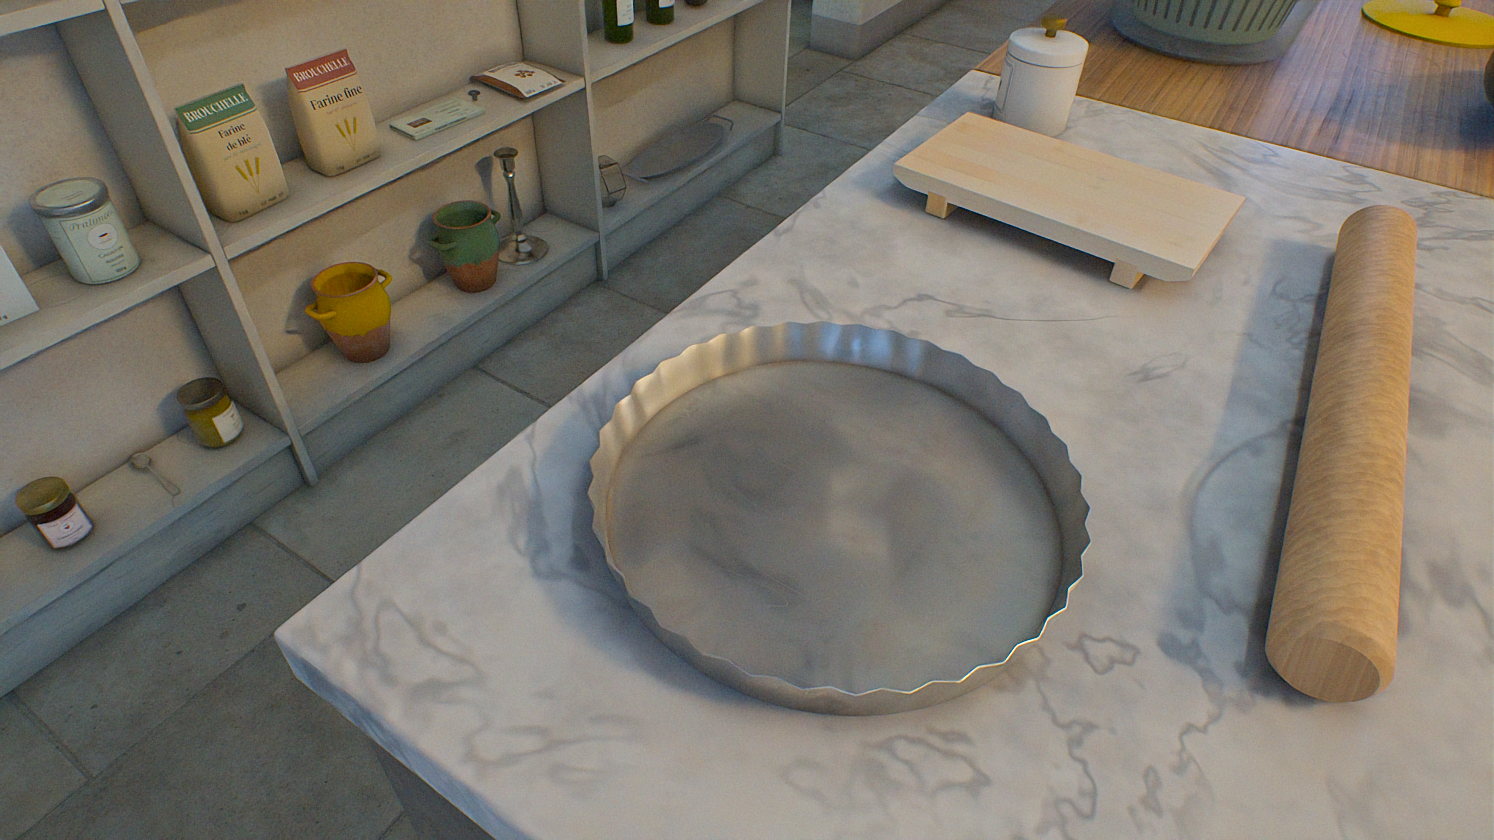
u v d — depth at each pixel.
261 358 1.498
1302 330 0.610
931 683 0.370
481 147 1.979
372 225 1.810
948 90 0.909
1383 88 0.942
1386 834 0.354
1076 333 0.601
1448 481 0.504
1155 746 0.380
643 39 2.088
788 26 2.545
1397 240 0.612
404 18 1.691
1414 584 0.448
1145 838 0.351
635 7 2.235
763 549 0.453
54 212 1.206
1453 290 0.652
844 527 0.465
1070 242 0.652
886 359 0.561
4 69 1.203
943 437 0.519
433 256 1.981
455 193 1.965
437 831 0.504
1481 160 0.817
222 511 1.572
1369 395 0.485
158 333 1.520
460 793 0.369
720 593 0.432
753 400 0.539
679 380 0.535
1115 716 0.390
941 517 0.472
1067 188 0.688
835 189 0.745
